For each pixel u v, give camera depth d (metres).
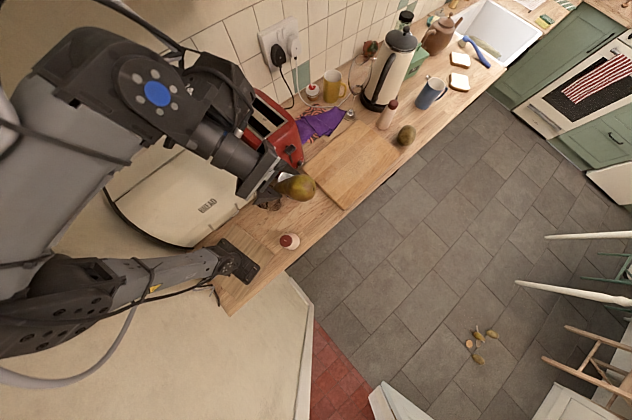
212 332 0.399
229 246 0.503
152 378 0.243
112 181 0.382
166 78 0.111
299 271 1.368
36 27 0.205
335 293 1.328
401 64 0.481
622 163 1.311
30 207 0.089
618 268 1.359
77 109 0.086
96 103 0.093
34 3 0.191
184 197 0.411
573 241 1.422
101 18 0.241
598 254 1.386
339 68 0.709
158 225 0.405
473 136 1.689
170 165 0.397
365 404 1.144
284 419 0.379
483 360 1.148
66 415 0.157
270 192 0.313
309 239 0.532
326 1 0.457
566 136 1.509
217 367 0.344
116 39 0.088
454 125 1.719
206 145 0.182
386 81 0.535
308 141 0.615
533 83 1.469
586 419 0.914
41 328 0.111
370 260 1.389
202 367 0.319
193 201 0.424
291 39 0.443
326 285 1.343
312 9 0.451
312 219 0.547
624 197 1.406
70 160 0.095
